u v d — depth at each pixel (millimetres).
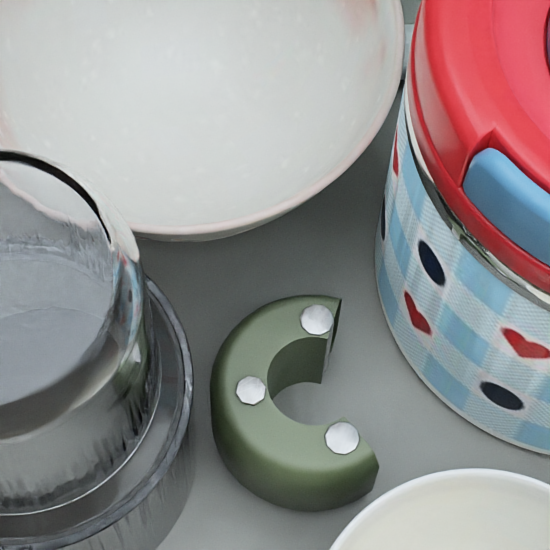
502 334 345
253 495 395
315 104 415
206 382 409
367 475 371
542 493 359
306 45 421
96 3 424
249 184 412
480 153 300
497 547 377
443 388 396
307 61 421
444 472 358
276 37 427
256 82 429
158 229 356
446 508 368
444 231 333
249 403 369
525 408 374
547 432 383
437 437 403
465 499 366
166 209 406
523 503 364
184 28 433
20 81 405
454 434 404
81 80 423
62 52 420
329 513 394
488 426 396
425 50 310
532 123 300
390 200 377
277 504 387
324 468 364
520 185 293
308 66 421
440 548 378
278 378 396
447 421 405
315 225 430
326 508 387
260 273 423
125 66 430
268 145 420
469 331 357
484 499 366
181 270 423
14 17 404
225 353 377
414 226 353
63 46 420
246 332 379
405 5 464
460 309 352
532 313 327
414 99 325
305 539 390
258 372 374
